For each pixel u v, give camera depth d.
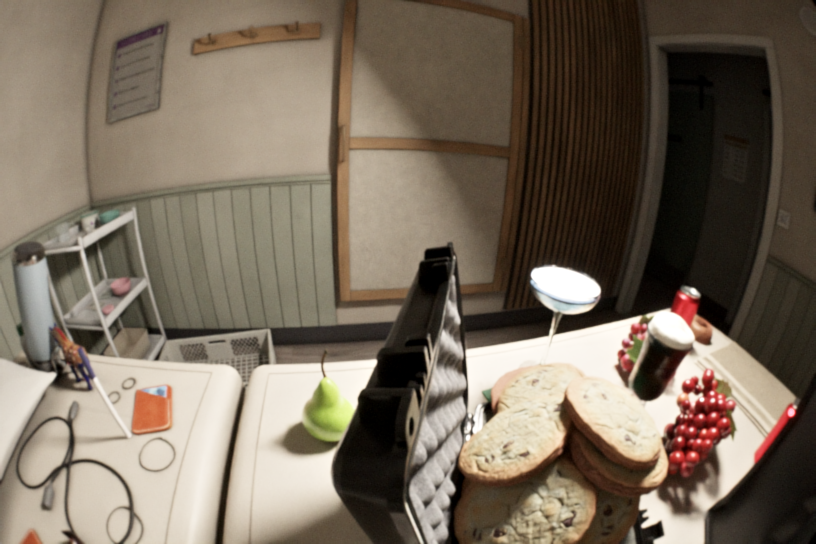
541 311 1.932
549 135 1.473
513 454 0.192
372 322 1.709
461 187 1.474
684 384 0.306
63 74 0.592
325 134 1.295
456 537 0.179
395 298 1.680
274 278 1.493
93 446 0.225
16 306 0.512
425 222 1.507
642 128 1.557
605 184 1.668
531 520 0.151
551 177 1.570
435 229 1.531
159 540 0.161
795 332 0.575
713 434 0.198
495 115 1.362
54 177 0.748
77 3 0.420
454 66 1.236
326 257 1.509
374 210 1.436
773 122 0.590
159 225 1.250
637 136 1.573
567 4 1.175
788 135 0.510
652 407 0.363
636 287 1.970
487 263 1.664
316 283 1.549
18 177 0.488
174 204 1.236
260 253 1.430
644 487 0.137
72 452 0.191
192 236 1.317
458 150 1.391
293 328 1.622
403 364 0.127
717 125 1.670
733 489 0.133
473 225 1.563
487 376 0.469
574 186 1.620
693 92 1.836
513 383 0.311
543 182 1.573
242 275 1.451
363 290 1.579
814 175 0.390
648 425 0.173
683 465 0.215
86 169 1.005
